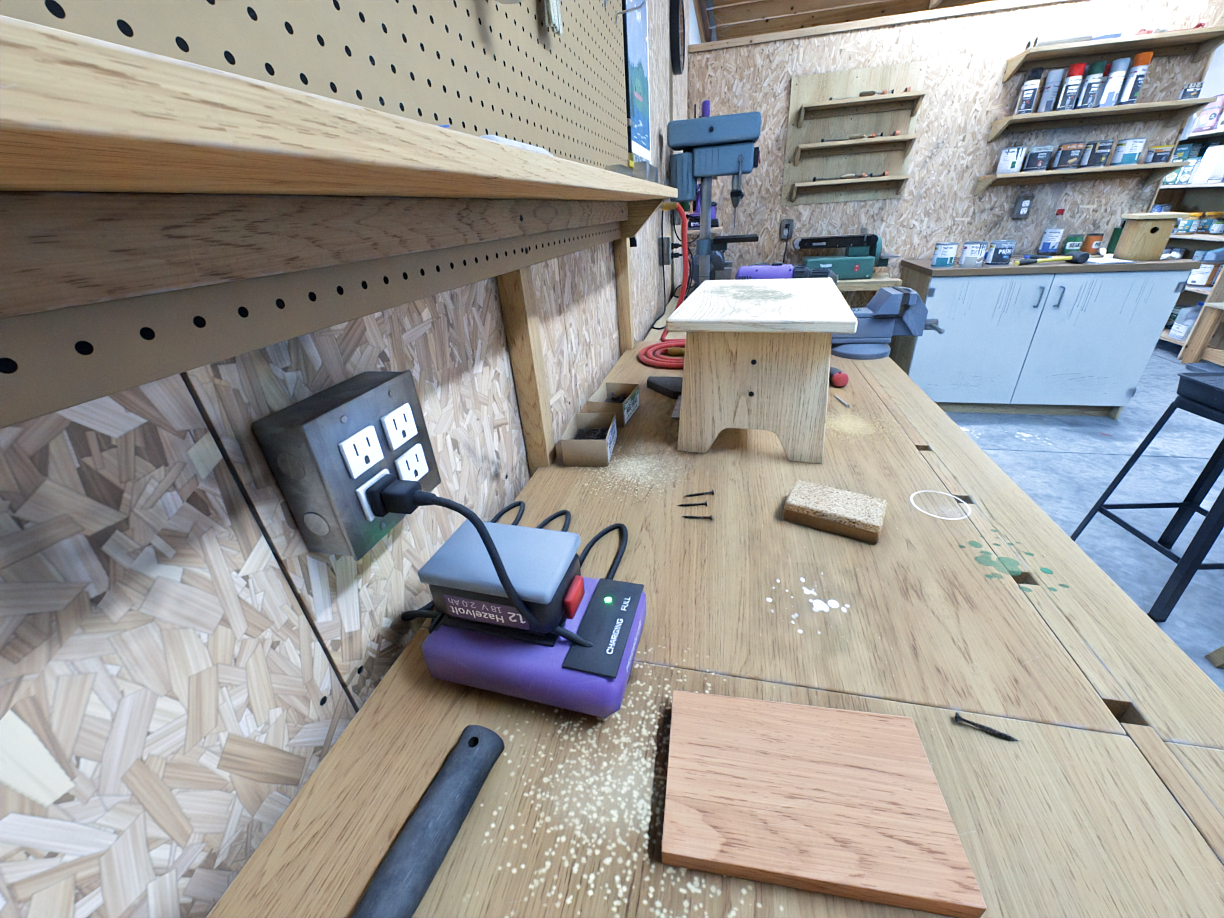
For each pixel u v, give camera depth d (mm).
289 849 309
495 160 260
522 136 597
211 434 296
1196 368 3242
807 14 3943
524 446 755
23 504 213
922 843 277
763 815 296
